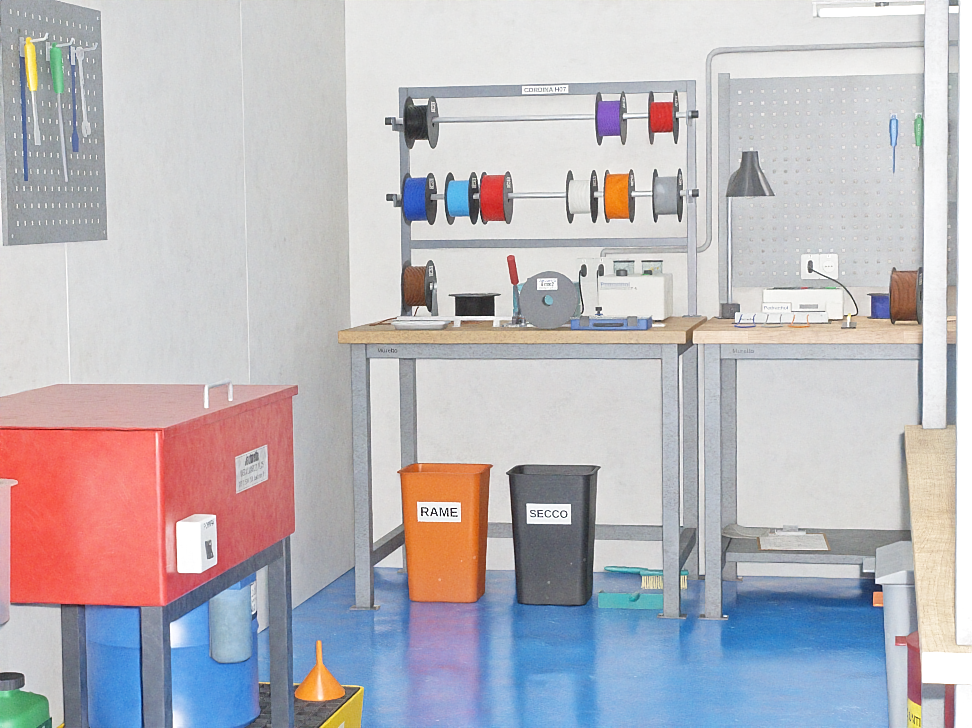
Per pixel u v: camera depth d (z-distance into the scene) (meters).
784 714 5.063
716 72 6.800
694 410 6.810
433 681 5.461
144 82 5.147
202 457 3.616
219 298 5.729
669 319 6.692
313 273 6.668
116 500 3.434
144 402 3.843
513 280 6.344
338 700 4.754
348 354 7.104
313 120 6.663
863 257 6.682
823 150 6.679
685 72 6.820
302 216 6.540
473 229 7.010
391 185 7.055
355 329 6.391
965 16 1.744
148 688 3.463
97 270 4.843
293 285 6.443
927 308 3.433
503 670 5.577
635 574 6.977
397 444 7.130
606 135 6.707
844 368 6.798
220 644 3.986
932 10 3.390
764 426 6.868
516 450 7.046
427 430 7.104
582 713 5.099
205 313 5.612
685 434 6.823
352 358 6.369
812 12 6.720
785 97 6.689
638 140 6.871
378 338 6.305
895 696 4.062
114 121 4.948
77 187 4.687
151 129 5.196
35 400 3.913
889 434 6.787
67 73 4.629
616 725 4.978
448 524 6.493
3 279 4.329
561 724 4.995
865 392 6.791
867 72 6.701
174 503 3.474
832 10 6.306
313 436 6.673
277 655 4.173
